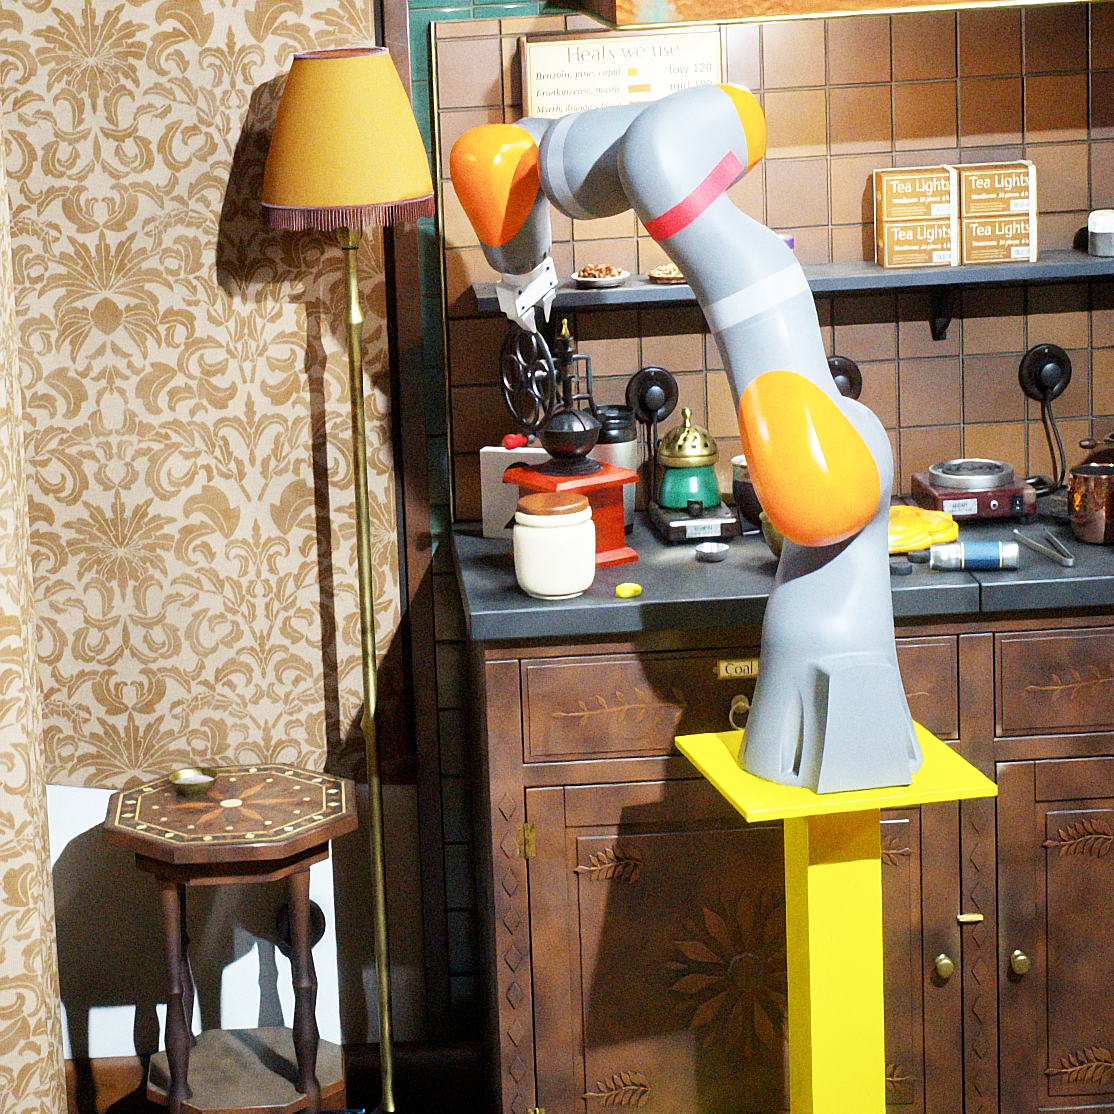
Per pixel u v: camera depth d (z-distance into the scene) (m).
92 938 4.814
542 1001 4.248
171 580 4.707
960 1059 4.252
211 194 4.608
